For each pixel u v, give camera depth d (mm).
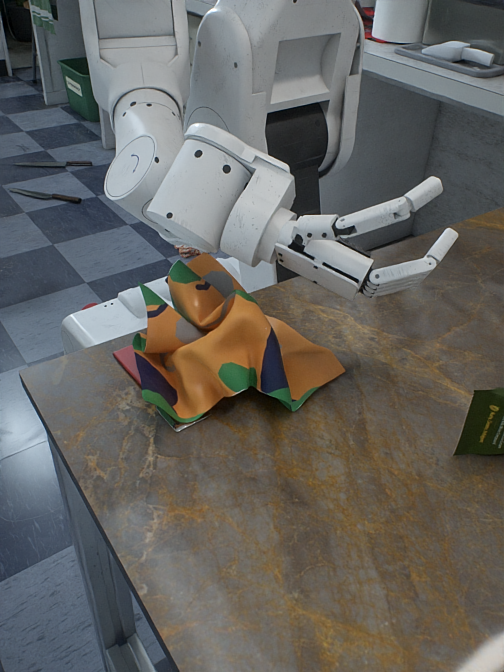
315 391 589
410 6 1437
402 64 1344
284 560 442
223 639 395
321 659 387
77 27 3372
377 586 429
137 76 677
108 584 796
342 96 877
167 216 534
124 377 595
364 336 662
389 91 1904
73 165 2800
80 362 610
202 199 535
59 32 3331
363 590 426
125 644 877
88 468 503
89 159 2871
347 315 693
